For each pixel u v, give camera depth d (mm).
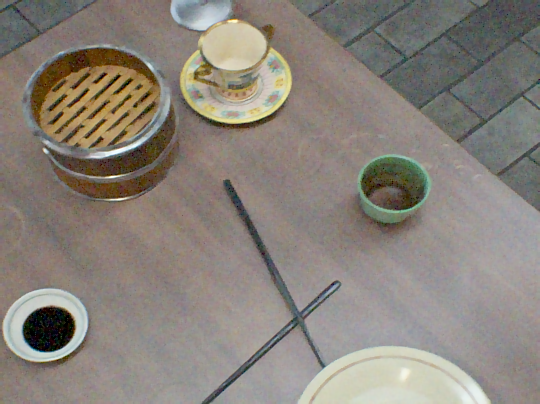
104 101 884
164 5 1034
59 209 925
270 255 904
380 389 843
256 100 972
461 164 949
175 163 948
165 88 853
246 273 896
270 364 857
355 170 945
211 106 959
